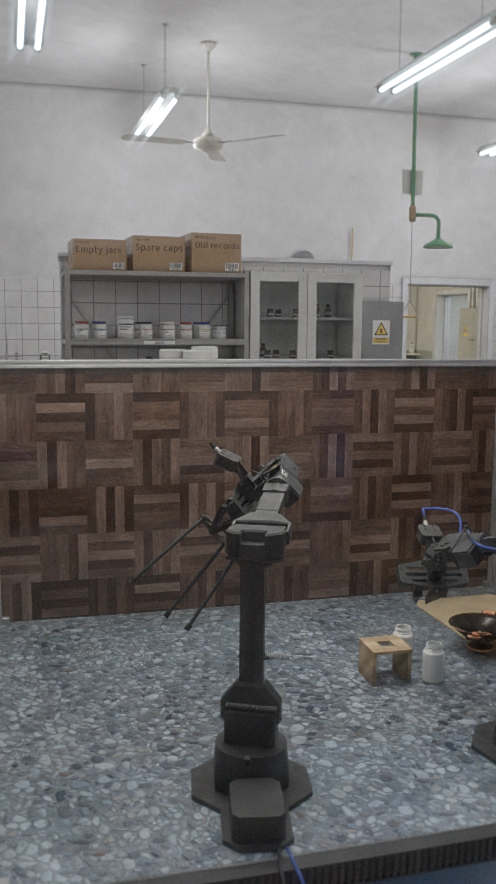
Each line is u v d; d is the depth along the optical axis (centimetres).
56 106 803.1
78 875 124.8
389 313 626.4
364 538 254.5
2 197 801.9
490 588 264.5
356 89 808.0
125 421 231.7
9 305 816.1
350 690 190.2
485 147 801.2
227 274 573.3
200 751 162.4
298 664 204.6
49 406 226.1
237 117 848.0
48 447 227.4
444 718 176.7
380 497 254.0
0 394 222.5
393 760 159.5
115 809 142.4
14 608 230.9
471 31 477.8
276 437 243.2
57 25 634.8
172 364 231.2
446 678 196.9
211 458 239.2
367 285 646.8
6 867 126.3
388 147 892.2
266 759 143.9
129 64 734.1
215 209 854.9
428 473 257.0
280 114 858.6
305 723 174.3
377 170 892.6
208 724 173.5
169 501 237.8
